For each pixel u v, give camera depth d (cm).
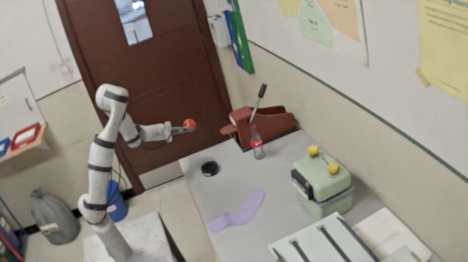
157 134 149.0
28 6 190.9
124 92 111.6
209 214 136.8
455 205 77.1
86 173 263.5
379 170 114.9
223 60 265.0
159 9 230.4
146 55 241.9
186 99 267.7
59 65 218.9
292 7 131.9
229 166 162.0
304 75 148.8
